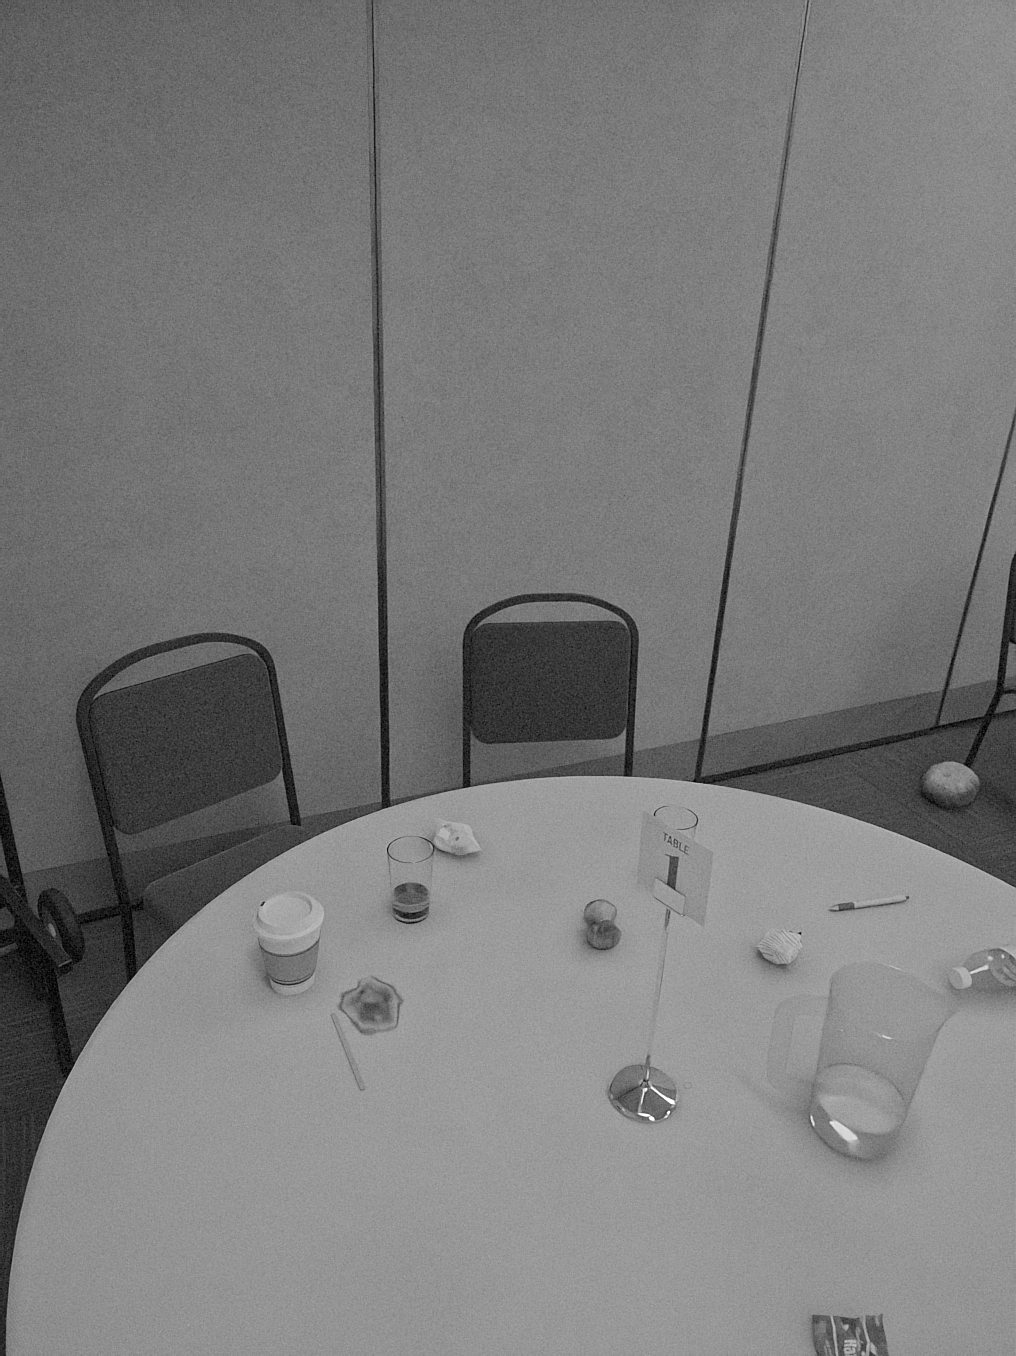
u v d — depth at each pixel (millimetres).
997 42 2638
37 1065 2136
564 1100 1190
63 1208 1035
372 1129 1141
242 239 2062
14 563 2131
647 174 2376
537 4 2118
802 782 3399
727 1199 1075
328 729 2628
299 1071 1215
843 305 2774
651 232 2441
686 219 2467
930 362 2995
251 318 2132
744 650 3157
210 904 1512
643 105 2304
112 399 2081
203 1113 1153
